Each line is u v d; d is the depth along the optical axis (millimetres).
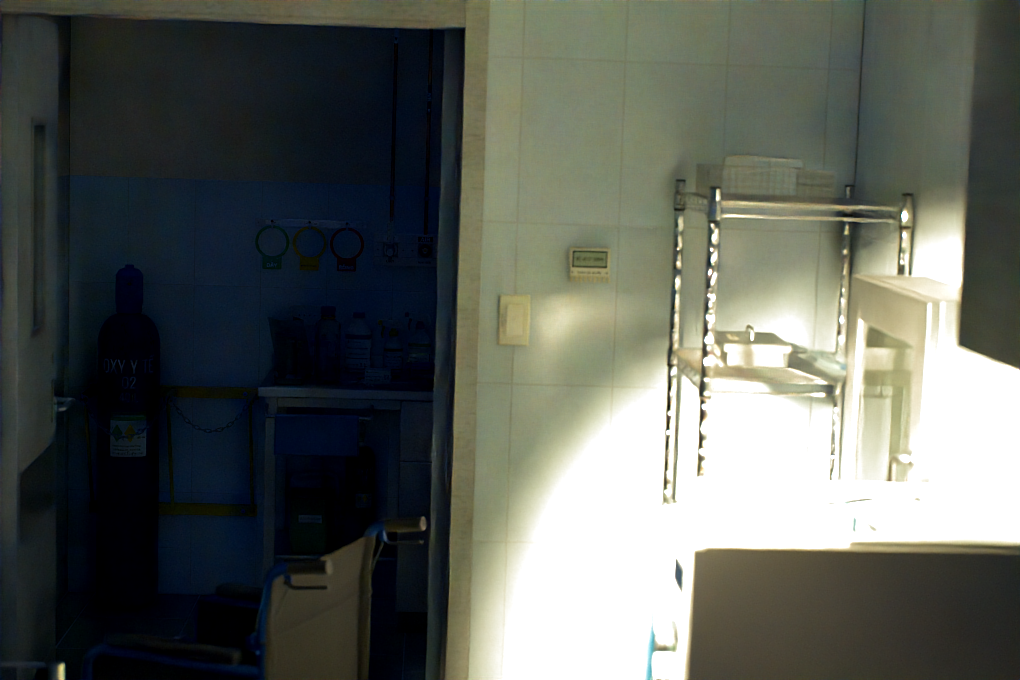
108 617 6509
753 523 2769
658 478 4451
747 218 4384
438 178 6726
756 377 3885
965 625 2651
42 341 4848
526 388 4408
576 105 4331
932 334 3179
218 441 6804
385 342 6789
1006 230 2136
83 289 6711
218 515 6798
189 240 6708
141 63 6623
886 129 4093
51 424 5020
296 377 6426
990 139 2208
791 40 4337
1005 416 3194
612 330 4401
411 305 6777
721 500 2937
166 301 6731
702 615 2629
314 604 3849
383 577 6898
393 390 6255
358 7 4268
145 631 6348
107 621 6457
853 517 2683
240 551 6859
